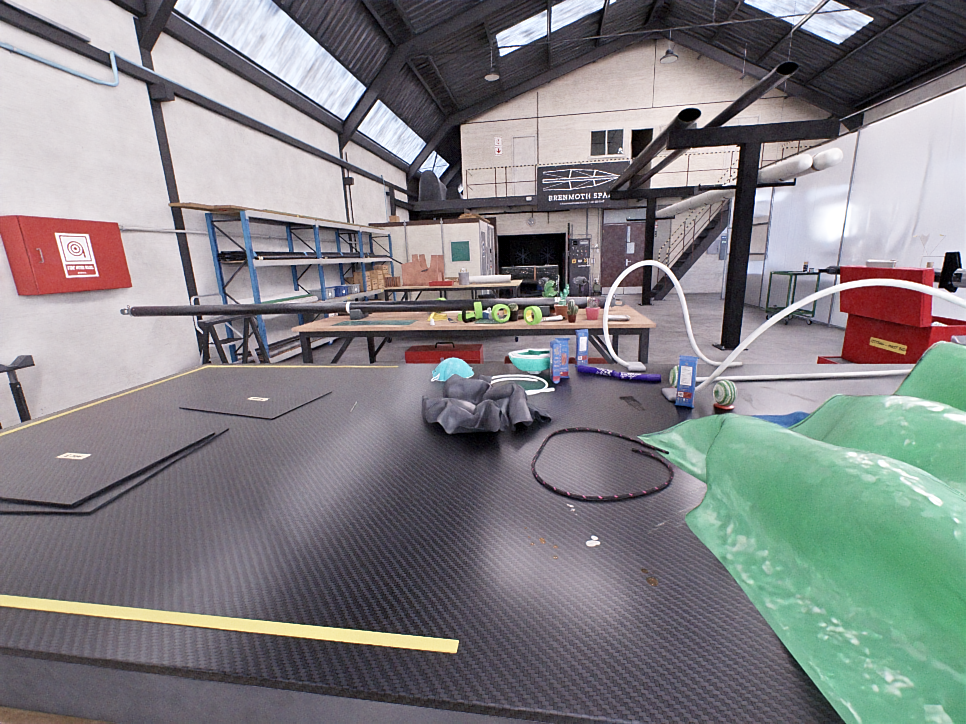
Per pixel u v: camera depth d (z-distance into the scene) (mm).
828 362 2668
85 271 3670
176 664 368
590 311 2799
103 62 3977
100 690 390
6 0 3207
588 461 699
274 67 6456
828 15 8632
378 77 8240
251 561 493
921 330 2147
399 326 2835
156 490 658
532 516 558
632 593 426
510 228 13554
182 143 4902
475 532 530
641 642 373
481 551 495
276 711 363
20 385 3076
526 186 13206
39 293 3344
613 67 12099
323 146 8008
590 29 10527
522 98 12620
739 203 5336
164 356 4667
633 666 351
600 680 341
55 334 3631
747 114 11907
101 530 562
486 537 519
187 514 591
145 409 1040
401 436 826
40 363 3523
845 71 9905
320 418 937
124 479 683
